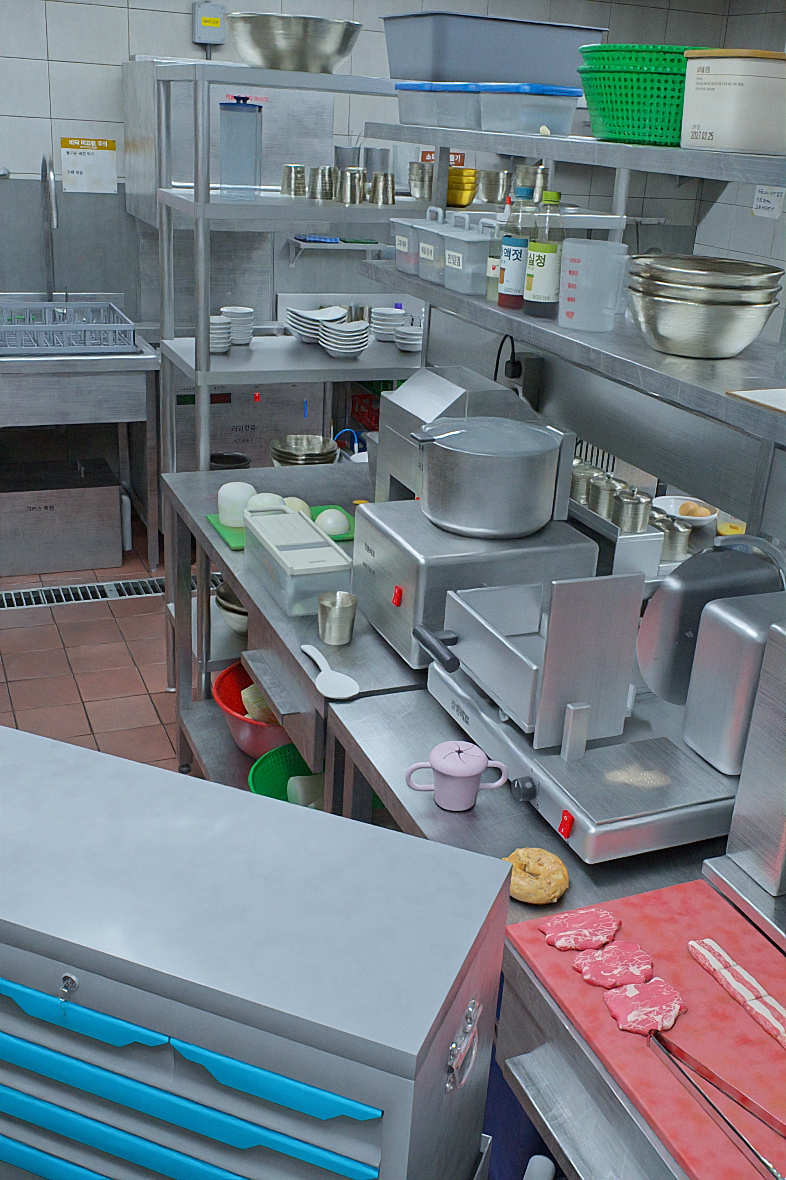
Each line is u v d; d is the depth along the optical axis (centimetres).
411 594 189.3
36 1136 104.9
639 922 136.5
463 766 155.0
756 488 189.0
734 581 161.7
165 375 327.8
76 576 448.2
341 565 214.9
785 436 154.9
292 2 463.6
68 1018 97.1
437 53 289.4
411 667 198.8
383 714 182.7
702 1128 108.8
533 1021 130.6
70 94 444.9
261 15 273.1
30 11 429.6
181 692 311.7
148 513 447.8
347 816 190.0
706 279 182.5
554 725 158.0
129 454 504.0
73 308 472.7
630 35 524.0
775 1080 114.9
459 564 188.1
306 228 431.0
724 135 167.8
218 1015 90.9
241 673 311.4
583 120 530.3
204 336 286.3
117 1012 94.8
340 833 110.3
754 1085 114.1
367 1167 90.8
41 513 439.3
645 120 190.5
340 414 537.1
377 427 546.9
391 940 96.5
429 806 159.2
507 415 223.4
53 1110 102.0
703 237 570.1
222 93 402.3
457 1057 97.2
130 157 441.4
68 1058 99.2
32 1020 100.1
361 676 194.5
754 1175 104.2
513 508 192.4
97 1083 98.6
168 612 352.3
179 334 480.6
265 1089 91.6
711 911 139.2
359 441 520.1
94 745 332.9
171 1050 95.1
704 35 538.0
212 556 249.2
